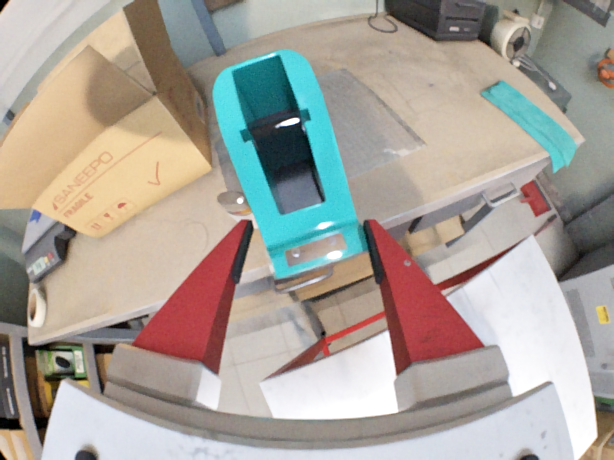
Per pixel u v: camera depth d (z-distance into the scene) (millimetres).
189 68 536
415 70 386
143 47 158
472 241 1070
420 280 73
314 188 123
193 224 314
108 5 259
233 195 232
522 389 188
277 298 896
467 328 56
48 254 304
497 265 258
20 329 341
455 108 334
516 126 306
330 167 91
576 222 855
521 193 1118
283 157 92
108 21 192
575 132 285
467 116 324
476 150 296
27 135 103
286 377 249
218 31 487
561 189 950
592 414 120
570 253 916
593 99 497
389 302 71
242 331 1071
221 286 70
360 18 526
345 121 346
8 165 103
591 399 134
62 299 306
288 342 1026
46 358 461
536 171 392
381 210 282
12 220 554
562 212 980
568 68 555
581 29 336
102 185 255
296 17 522
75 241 355
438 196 278
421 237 905
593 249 770
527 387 187
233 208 240
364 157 314
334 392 235
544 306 222
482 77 365
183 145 278
